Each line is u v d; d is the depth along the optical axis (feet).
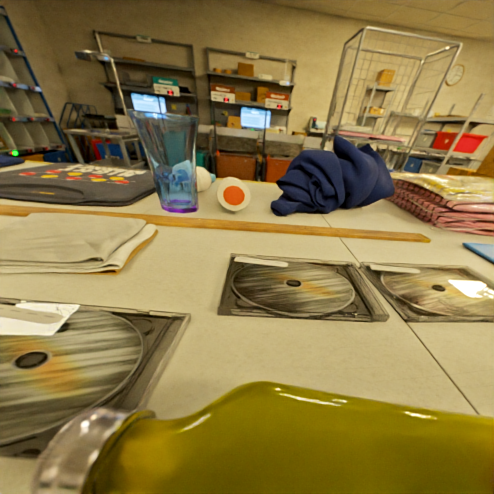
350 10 12.305
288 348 0.609
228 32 13.255
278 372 0.547
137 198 1.446
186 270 0.867
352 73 6.812
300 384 0.526
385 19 12.789
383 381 0.554
